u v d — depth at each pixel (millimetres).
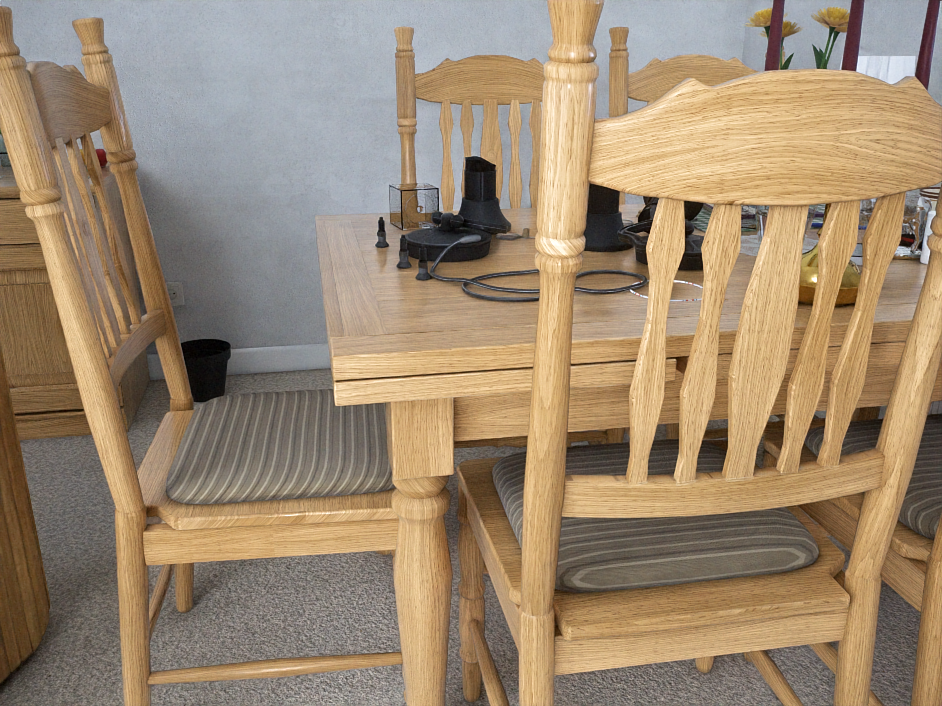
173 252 2910
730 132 770
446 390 1032
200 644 1685
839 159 792
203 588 1859
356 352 1004
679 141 772
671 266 829
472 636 1437
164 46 2702
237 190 2884
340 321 1118
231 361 3055
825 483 981
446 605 1218
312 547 1292
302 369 3114
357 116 2880
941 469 1316
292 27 2754
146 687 1337
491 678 1326
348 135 2895
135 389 2758
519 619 1020
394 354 1005
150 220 2862
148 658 1327
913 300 1209
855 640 1095
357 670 1615
